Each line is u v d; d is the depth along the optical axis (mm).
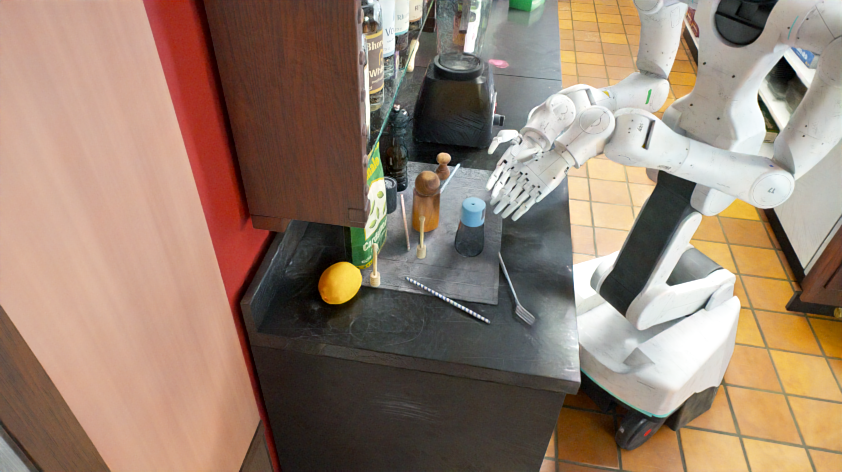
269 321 1101
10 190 529
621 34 4535
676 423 1885
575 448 1911
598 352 1809
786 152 1177
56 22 558
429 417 1171
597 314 1956
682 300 1769
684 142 1173
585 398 2055
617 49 4324
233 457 1155
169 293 824
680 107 1424
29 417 582
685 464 1886
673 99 3757
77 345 646
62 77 573
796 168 1162
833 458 1922
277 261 1139
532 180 1216
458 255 1250
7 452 577
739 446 1939
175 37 759
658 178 1550
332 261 1228
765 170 1169
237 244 1036
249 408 1207
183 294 865
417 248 1226
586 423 1980
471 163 1522
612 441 1934
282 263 1171
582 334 1861
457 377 1067
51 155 571
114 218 680
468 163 1521
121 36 653
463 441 1210
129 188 701
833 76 1072
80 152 610
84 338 656
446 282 1188
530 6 2334
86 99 610
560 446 1914
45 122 559
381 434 1245
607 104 1387
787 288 2498
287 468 1422
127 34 662
